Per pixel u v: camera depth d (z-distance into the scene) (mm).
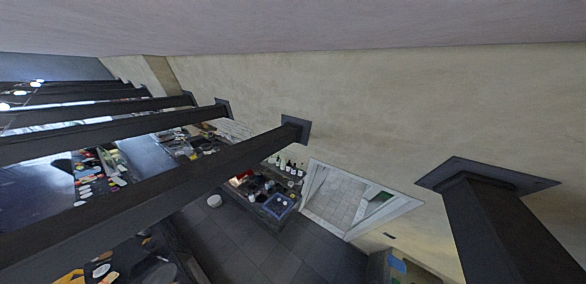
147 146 4898
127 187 625
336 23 390
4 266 372
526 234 509
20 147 979
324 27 430
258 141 1074
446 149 829
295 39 614
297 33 514
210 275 1941
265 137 1142
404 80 757
